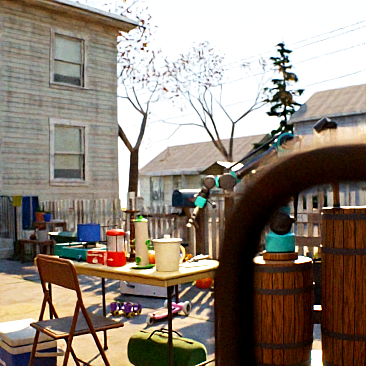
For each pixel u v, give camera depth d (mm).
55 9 10829
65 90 11262
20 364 2520
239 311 287
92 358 3150
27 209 8940
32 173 10556
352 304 2214
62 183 11101
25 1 10239
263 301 2406
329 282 2313
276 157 271
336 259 2277
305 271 2410
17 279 6506
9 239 9441
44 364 2614
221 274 291
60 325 2330
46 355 2605
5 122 10109
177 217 6404
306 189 259
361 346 2195
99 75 12012
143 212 6920
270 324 2381
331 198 4885
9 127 10178
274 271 2384
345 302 2233
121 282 5357
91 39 11851
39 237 7890
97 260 2696
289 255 2499
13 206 8692
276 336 2368
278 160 265
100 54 12050
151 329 3889
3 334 2601
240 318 287
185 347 2677
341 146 238
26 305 4833
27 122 10497
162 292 5093
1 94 10040
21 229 10289
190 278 2365
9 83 10188
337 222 2281
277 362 2369
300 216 4984
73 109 11420
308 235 5076
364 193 4624
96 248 2886
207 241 6092
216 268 296
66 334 2183
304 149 254
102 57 12101
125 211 2807
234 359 286
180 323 4064
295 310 2367
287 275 2374
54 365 2655
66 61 11338
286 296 2366
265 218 278
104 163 12053
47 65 10905
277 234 2567
